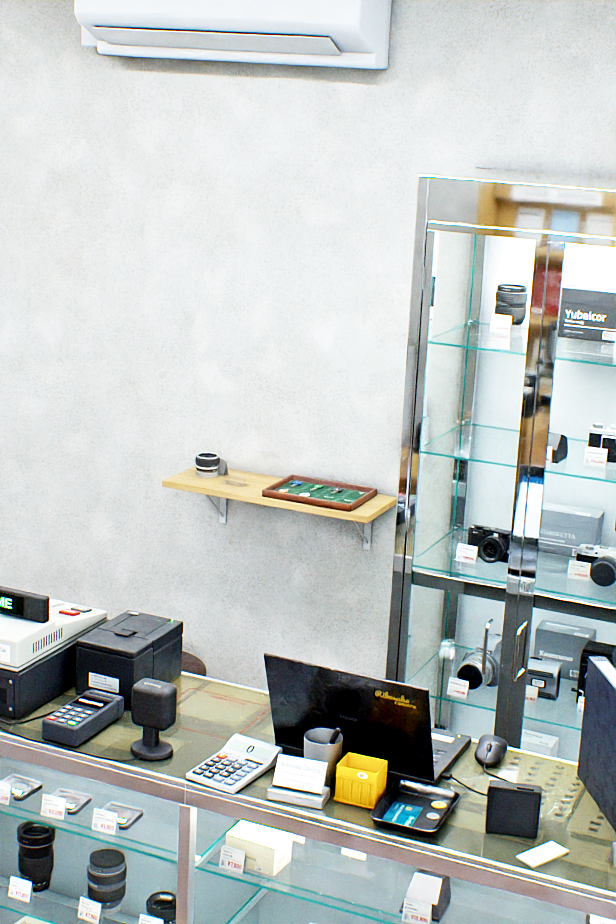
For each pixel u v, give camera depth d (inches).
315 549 162.79
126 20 150.44
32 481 176.42
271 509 164.03
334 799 106.36
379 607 161.03
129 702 119.47
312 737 109.41
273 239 157.38
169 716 110.64
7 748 114.13
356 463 158.69
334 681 107.58
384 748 109.04
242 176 157.38
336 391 157.95
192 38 149.63
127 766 110.00
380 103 149.59
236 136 156.73
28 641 116.60
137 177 162.51
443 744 114.78
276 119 154.51
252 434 163.11
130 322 166.56
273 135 155.00
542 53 142.04
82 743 113.46
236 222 158.74
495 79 144.38
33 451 175.49
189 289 162.68
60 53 163.31
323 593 163.49
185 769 110.17
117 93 161.44
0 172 169.56
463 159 147.27
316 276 156.23
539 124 143.52
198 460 160.64
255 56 149.80
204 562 168.94
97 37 155.77
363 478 158.71
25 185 168.55
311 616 164.68
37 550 178.16
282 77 153.30
